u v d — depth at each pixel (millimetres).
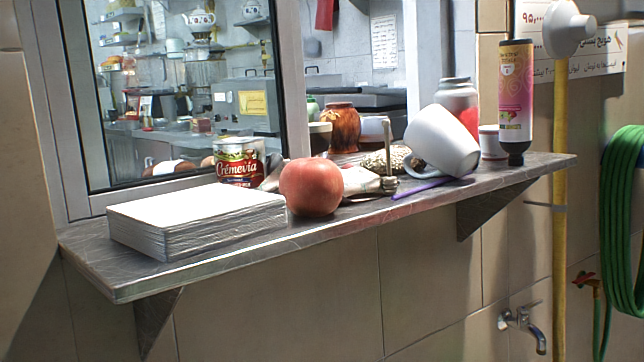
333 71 2611
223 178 837
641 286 1645
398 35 2242
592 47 1380
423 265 1113
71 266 705
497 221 1247
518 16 1185
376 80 2390
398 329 1089
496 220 1245
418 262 1103
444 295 1164
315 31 2666
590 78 1417
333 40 2573
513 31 1205
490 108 1185
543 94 1299
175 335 804
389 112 1813
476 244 1211
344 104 1218
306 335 950
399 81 2278
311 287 945
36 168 668
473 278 1219
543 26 1122
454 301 1187
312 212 693
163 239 575
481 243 1221
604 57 1421
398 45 2251
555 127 1192
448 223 1145
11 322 671
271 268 890
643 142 1431
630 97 1557
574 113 1391
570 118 1382
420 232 1097
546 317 1421
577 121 1404
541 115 1304
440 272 1148
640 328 1773
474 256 1212
